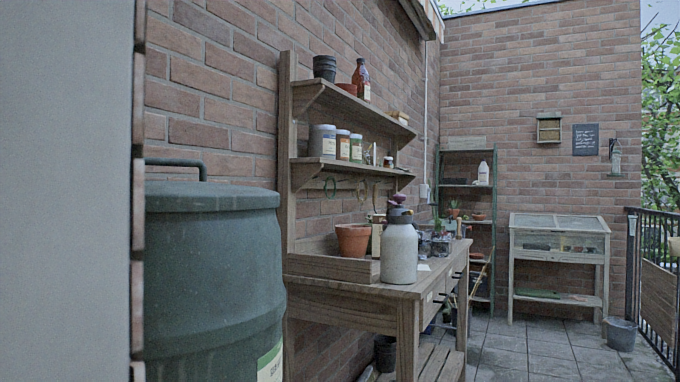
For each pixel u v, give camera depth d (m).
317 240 1.537
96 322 0.248
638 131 3.242
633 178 3.256
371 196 2.196
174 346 0.461
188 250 0.478
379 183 2.195
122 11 0.261
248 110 1.196
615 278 3.309
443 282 1.449
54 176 0.224
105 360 0.253
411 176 2.397
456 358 2.152
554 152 3.523
